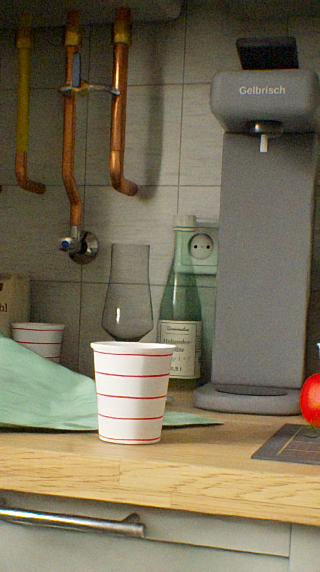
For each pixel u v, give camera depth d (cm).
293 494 69.2
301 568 73.3
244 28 128.8
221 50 130.0
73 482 74.7
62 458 74.9
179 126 132.5
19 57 130.8
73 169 130.0
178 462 72.4
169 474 72.2
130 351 78.3
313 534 72.9
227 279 116.7
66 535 80.4
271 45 102.9
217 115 105.8
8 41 140.0
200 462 72.8
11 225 141.7
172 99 132.6
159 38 132.7
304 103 102.3
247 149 115.0
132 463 73.1
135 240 135.6
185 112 132.1
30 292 136.1
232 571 76.0
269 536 74.0
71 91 124.0
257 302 115.9
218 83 104.4
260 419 100.4
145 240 135.1
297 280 114.5
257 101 103.4
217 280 117.0
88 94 136.5
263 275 115.5
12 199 141.3
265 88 103.1
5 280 132.0
